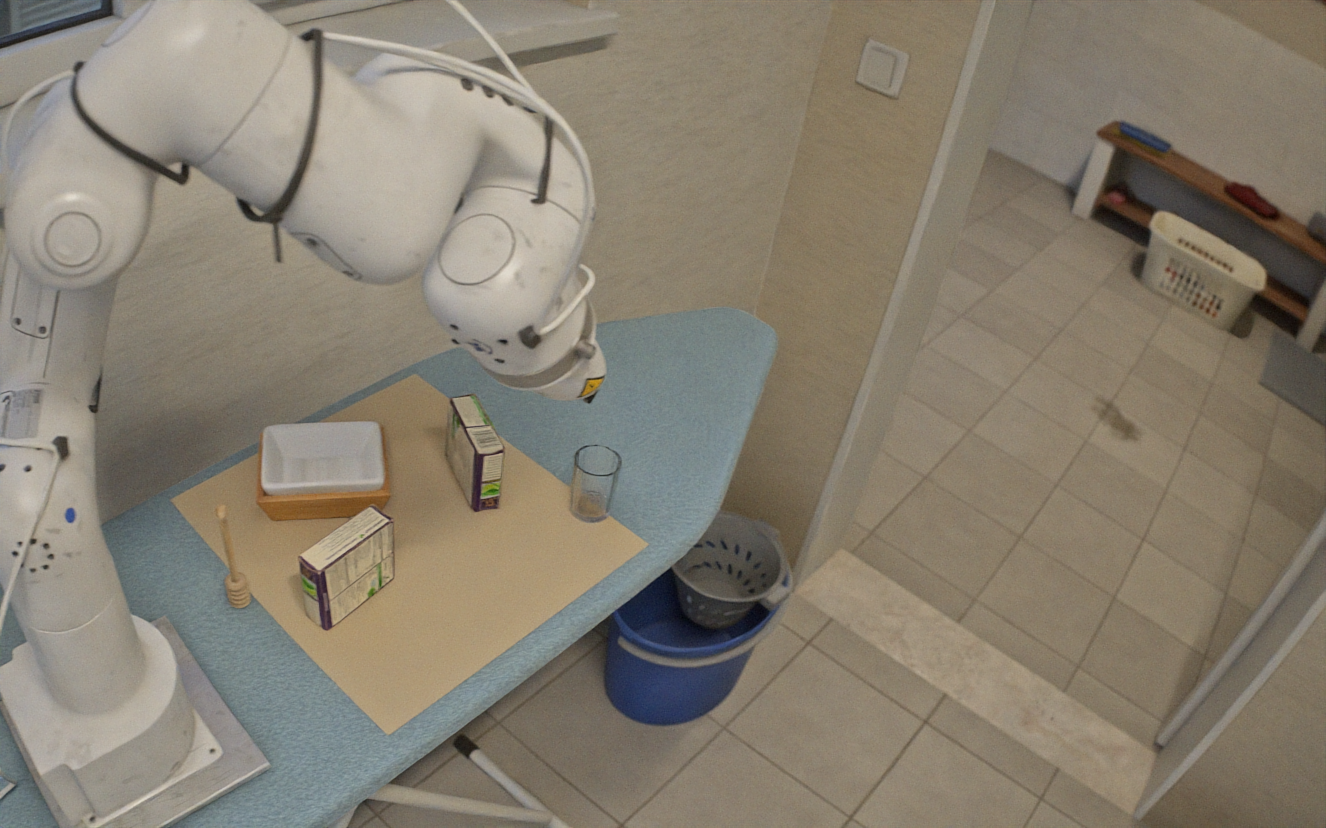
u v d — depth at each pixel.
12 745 0.610
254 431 1.011
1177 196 4.197
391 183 0.441
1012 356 3.094
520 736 1.726
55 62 0.709
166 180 0.760
